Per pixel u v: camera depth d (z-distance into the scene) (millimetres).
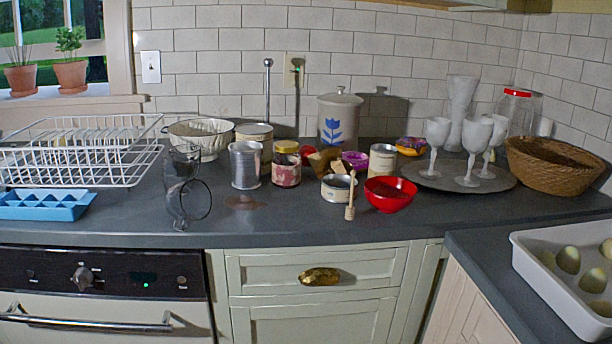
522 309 467
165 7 1046
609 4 801
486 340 575
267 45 1135
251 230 675
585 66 924
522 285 520
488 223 735
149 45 1083
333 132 1040
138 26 1055
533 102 1182
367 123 1279
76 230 626
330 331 842
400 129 1303
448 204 800
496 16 1180
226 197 800
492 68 1255
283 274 754
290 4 1094
